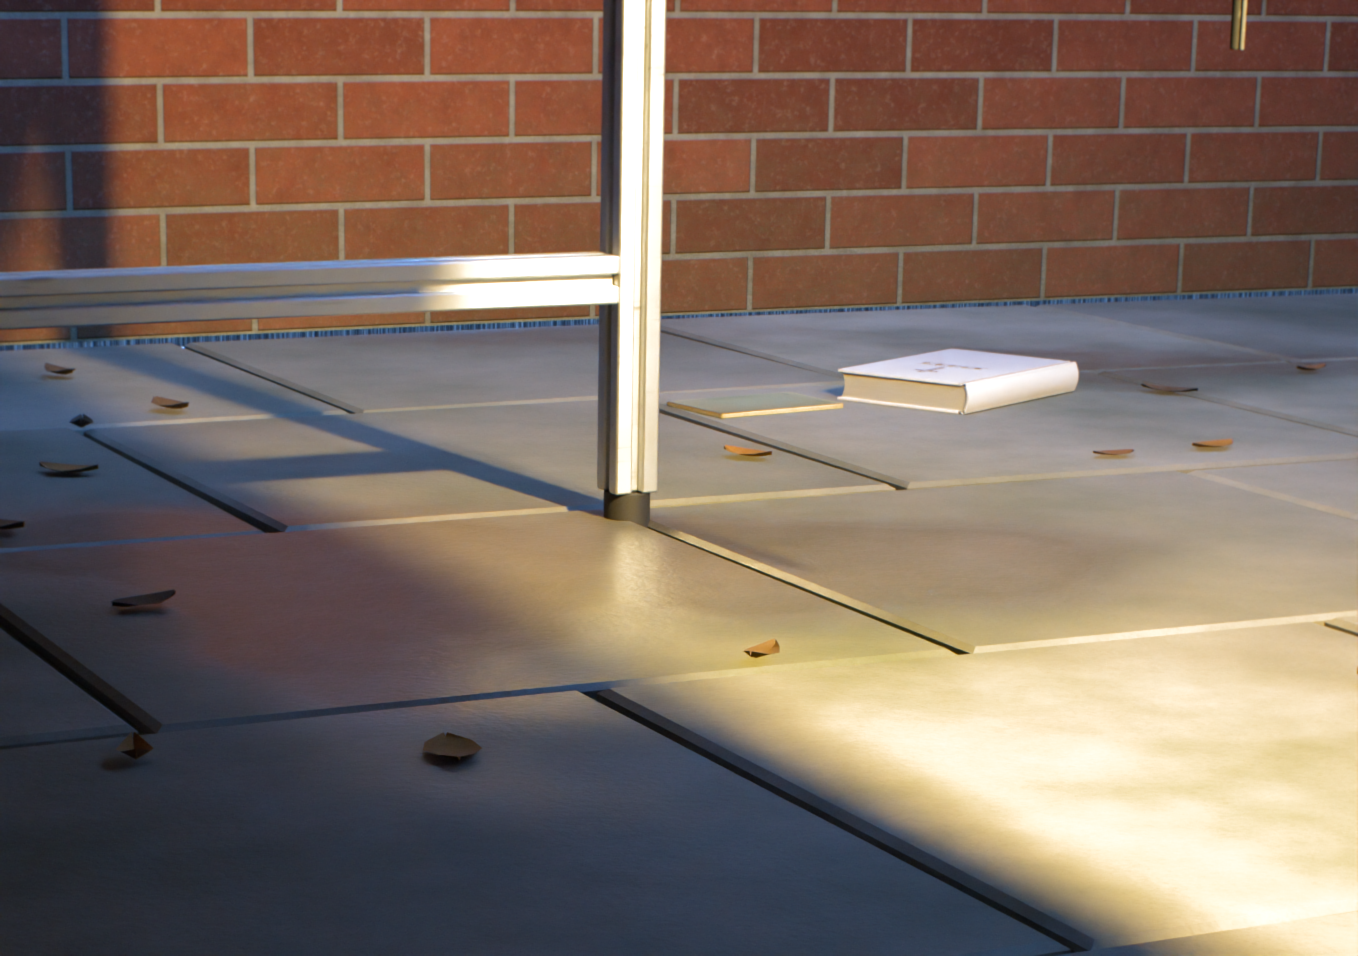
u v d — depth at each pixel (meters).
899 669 2.166
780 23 4.002
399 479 2.860
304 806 1.809
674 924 1.609
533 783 1.863
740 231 4.058
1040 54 4.180
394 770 1.887
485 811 1.804
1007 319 4.102
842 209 4.114
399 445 3.047
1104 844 1.769
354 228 3.829
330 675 2.125
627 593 2.395
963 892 1.704
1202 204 4.357
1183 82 4.289
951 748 1.964
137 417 3.196
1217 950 1.579
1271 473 2.982
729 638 2.254
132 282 2.432
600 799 1.832
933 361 3.436
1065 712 2.059
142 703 2.042
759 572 2.515
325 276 2.498
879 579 2.467
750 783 1.871
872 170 4.118
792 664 2.182
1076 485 2.893
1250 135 4.361
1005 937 1.597
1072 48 4.199
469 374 3.539
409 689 2.091
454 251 3.894
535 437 3.107
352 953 1.557
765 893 1.662
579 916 1.619
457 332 3.894
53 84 3.621
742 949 1.572
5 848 1.722
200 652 2.184
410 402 3.328
